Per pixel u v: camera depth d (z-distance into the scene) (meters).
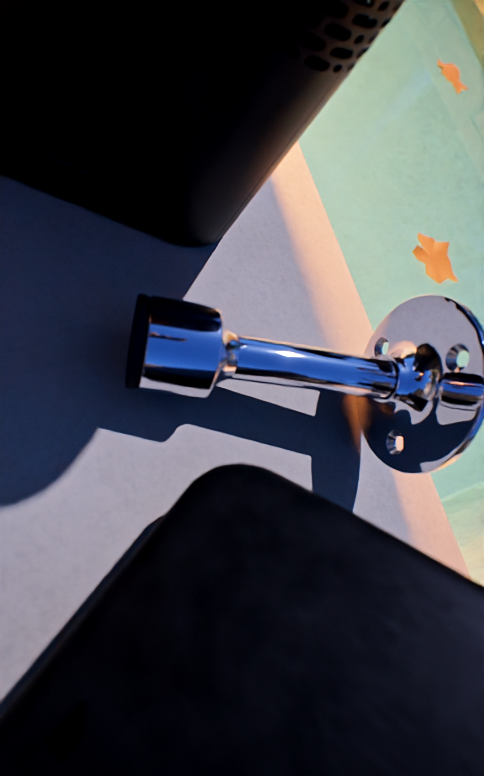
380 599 0.092
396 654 0.085
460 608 0.090
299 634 0.089
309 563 0.099
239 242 0.193
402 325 0.169
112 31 0.102
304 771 0.074
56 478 0.124
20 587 0.111
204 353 0.124
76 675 0.086
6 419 0.123
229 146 0.129
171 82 0.113
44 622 0.111
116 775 0.075
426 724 0.077
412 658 0.084
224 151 0.131
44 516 0.119
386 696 0.080
